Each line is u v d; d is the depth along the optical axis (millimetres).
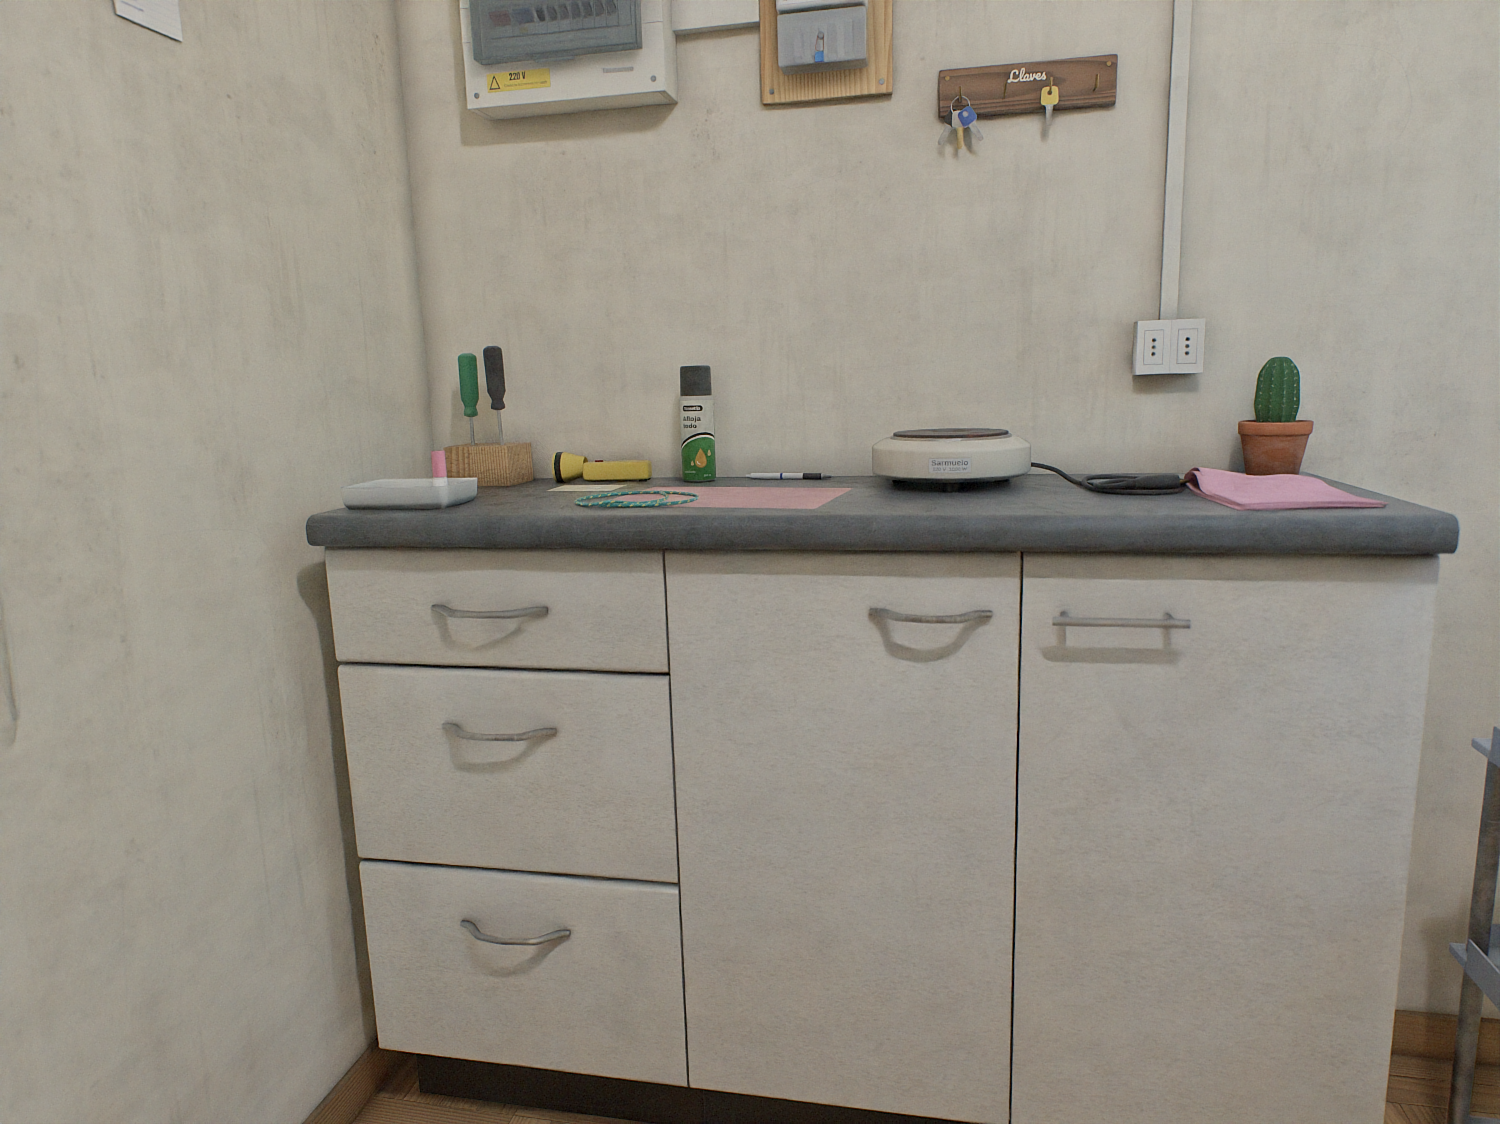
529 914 1295
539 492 1409
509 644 1228
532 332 1575
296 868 1310
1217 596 1044
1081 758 1106
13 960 915
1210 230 1348
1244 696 1057
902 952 1195
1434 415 1333
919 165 1409
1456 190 1280
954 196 1407
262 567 1241
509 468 1506
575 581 1193
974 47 1366
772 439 1527
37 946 939
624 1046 1302
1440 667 1390
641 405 1560
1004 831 1140
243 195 1202
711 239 1489
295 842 1308
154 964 1077
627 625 1190
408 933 1341
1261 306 1352
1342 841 1064
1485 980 1118
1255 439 1301
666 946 1261
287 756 1291
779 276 1479
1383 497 1101
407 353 1566
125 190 1031
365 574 1251
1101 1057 1167
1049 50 1348
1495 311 1296
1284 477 1143
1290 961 1099
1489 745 1127
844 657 1141
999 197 1395
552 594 1203
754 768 1190
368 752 1300
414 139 1556
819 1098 1256
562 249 1540
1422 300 1311
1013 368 1434
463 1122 1413
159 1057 1085
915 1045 1214
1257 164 1322
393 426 1529
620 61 1399
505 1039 1340
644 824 1235
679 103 1462
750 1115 1364
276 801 1270
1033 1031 1179
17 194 912
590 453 1593
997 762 1127
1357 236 1313
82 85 979
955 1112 1220
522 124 1516
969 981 1184
